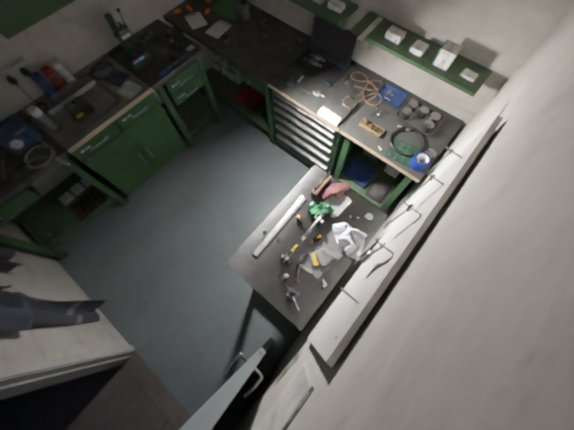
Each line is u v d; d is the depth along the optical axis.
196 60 2.359
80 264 2.526
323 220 1.632
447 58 1.570
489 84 1.691
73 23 2.003
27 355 1.429
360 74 2.163
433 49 1.696
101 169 2.277
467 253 0.404
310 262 1.606
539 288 0.227
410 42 1.721
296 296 1.485
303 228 1.688
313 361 0.897
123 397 2.131
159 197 2.774
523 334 0.208
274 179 2.837
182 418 2.076
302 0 1.889
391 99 2.060
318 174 1.829
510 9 1.376
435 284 0.430
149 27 2.399
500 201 0.430
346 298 0.998
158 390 2.146
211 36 2.342
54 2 1.682
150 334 2.297
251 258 1.622
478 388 0.211
